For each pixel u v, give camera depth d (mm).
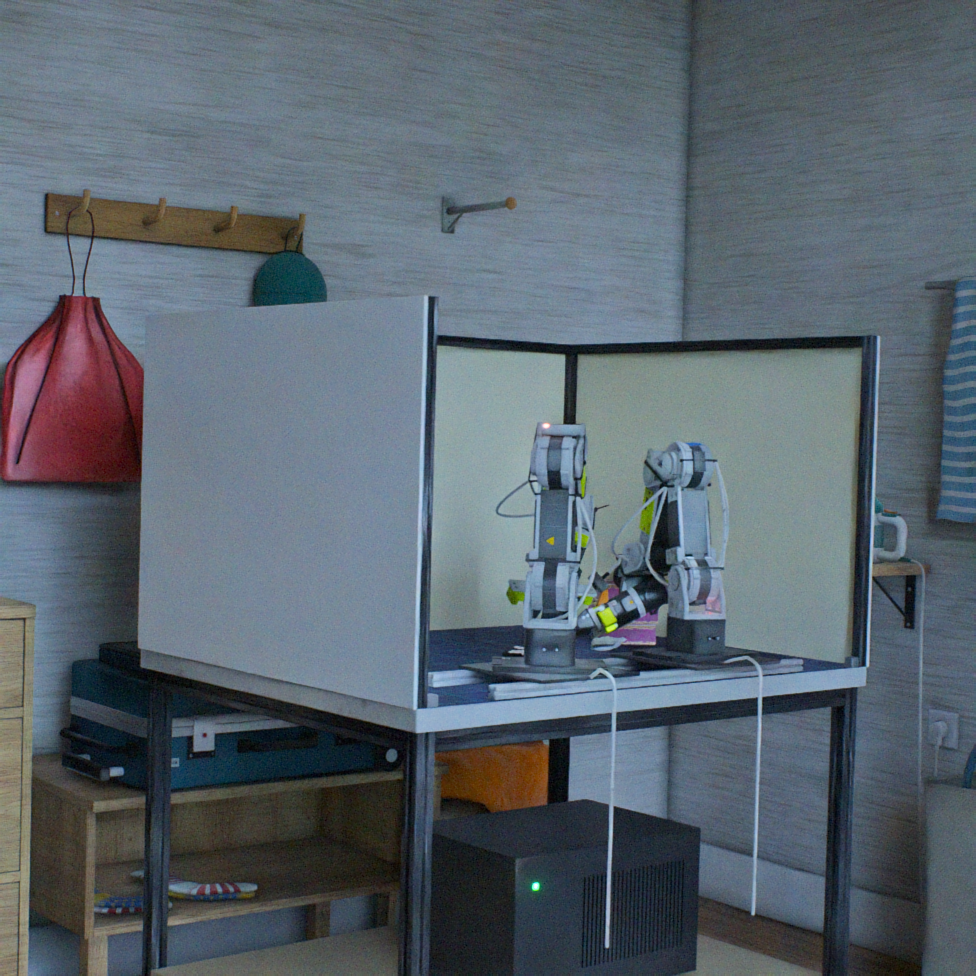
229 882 3690
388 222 4221
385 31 4194
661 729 4808
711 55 4711
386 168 4211
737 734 4623
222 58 3943
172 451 3093
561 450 2838
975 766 4026
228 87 3954
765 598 3394
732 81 4649
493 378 3680
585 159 4572
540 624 2828
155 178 3858
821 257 4401
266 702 2891
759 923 4457
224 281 3968
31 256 3698
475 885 3063
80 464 3679
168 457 3103
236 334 2934
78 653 3795
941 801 3679
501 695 2684
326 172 4114
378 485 2631
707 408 3511
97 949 3349
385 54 4197
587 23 4558
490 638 3490
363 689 2659
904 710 4188
